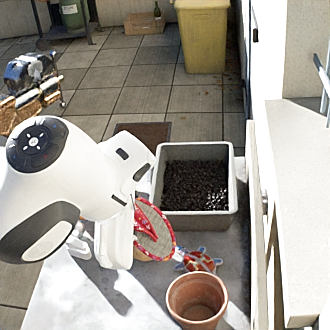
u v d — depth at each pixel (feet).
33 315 2.622
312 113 2.938
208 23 9.682
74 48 13.216
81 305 2.669
